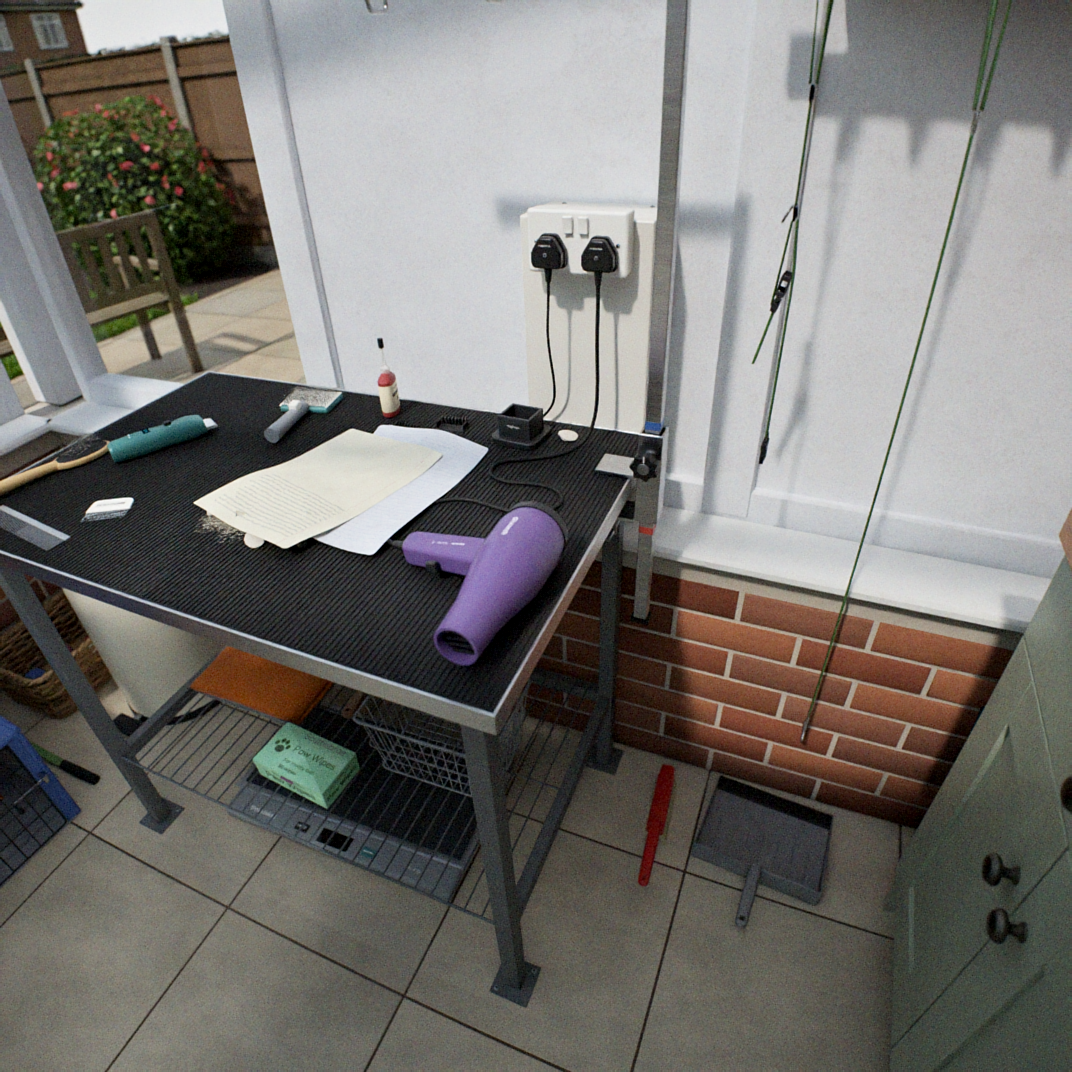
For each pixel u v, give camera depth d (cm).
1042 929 58.7
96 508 95.2
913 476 107.6
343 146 113.4
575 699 151.4
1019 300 88.3
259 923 123.6
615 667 133.8
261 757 121.3
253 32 106.0
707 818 138.2
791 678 124.0
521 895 104.7
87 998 112.2
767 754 138.5
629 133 95.8
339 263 127.0
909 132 82.9
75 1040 106.5
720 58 86.4
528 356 108.5
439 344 128.6
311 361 141.1
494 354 125.3
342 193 118.5
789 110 85.4
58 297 163.7
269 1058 105.0
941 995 78.2
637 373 102.9
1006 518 105.2
